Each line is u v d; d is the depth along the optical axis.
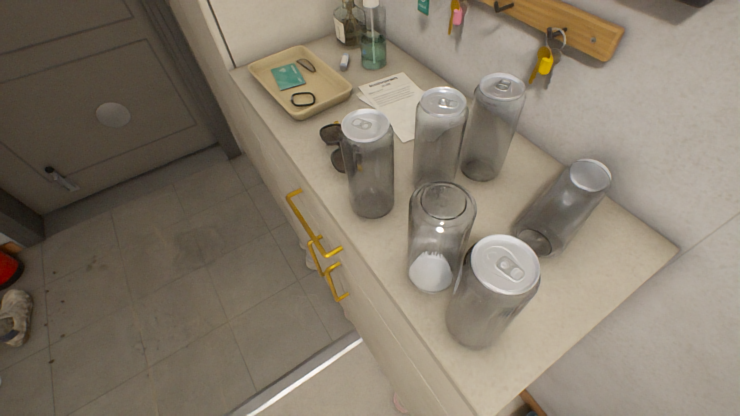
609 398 0.761
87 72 1.409
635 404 0.698
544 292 0.436
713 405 0.543
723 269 0.435
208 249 1.543
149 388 1.213
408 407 0.934
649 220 0.487
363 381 1.202
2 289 1.459
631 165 0.471
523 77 0.551
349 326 1.317
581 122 0.503
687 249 0.461
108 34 1.367
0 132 1.380
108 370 1.254
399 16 0.745
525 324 0.413
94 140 1.589
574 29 0.433
